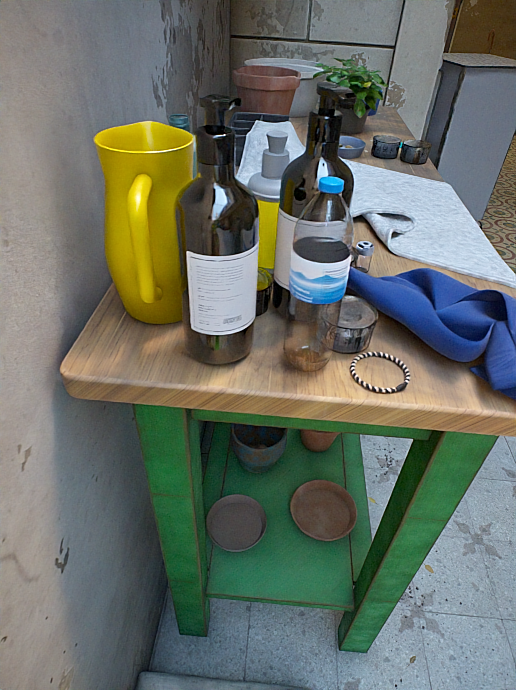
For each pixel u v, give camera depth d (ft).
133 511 2.452
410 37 4.268
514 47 14.413
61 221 1.394
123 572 2.362
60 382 1.477
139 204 1.116
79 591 1.788
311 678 3.168
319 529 3.240
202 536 2.544
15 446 1.244
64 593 1.647
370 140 3.539
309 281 1.197
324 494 3.462
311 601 2.880
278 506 3.383
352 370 1.424
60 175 1.364
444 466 1.810
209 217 1.102
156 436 1.820
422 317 1.485
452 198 2.593
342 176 1.314
